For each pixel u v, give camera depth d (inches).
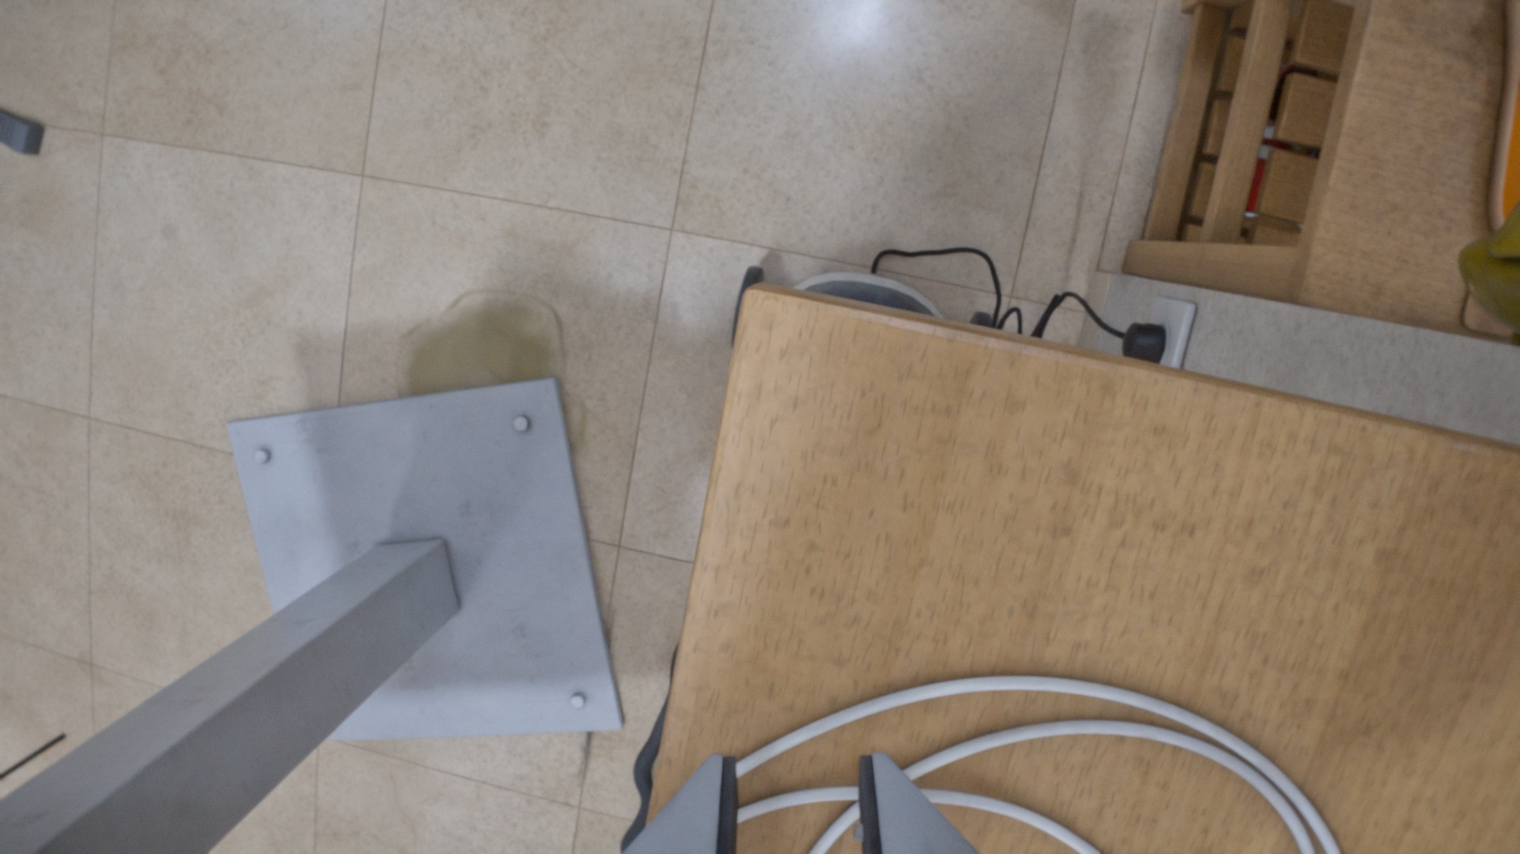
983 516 8.94
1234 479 8.59
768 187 41.61
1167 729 9.16
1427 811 9.03
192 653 50.23
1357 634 8.75
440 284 44.21
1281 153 29.78
